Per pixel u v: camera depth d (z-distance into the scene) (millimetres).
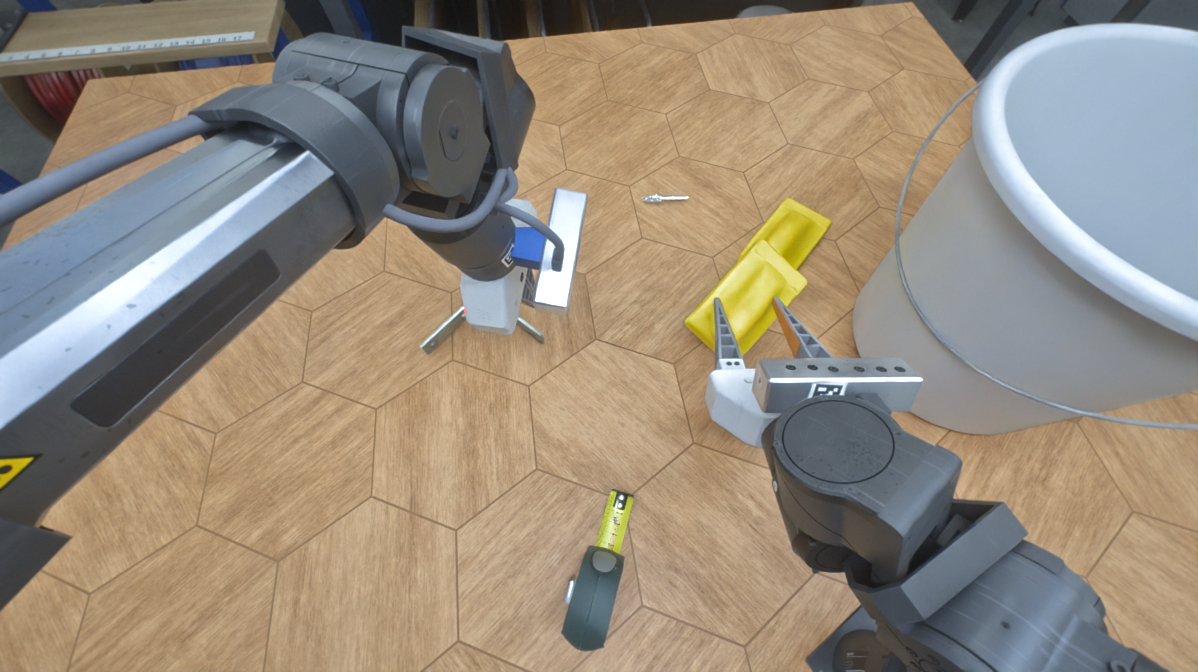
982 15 2196
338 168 161
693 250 603
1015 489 471
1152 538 452
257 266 142
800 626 418
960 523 234
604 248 604
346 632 414
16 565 102
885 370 268
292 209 149
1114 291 259
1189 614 423
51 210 628
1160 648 411
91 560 439
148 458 481
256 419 500
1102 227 459
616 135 698
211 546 445
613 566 384
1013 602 196
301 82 169
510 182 270
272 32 791
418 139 188
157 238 124
